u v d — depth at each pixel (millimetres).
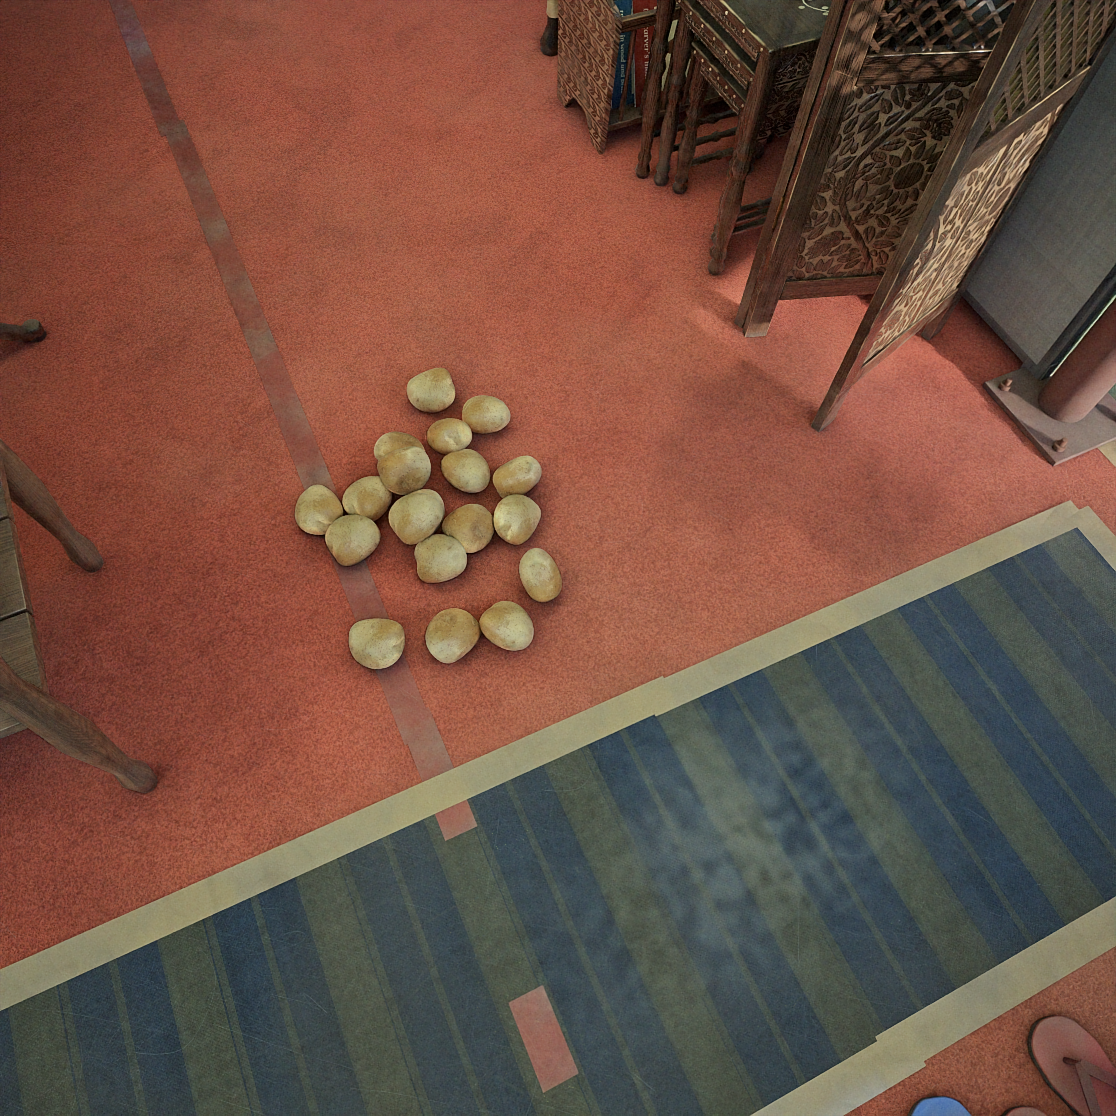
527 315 1653
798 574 1400
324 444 1493
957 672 1326
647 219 1794
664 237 1769
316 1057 1053
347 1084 1041
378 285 1678
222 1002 1078
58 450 1469
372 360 1587
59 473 1447
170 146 1853
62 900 1130
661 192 1836
